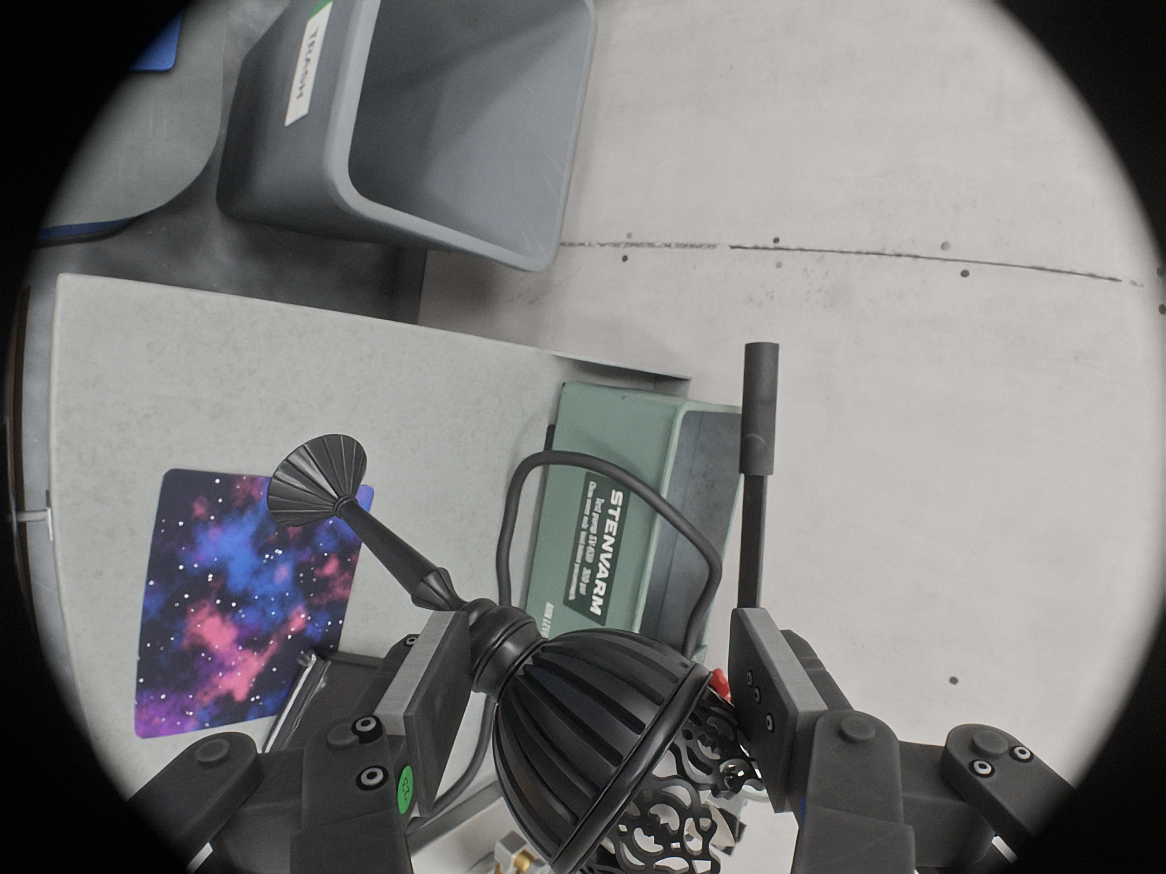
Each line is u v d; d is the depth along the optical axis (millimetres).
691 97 635
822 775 64
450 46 702
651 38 667
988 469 458
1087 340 406
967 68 449
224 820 59
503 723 106
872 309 519
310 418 314
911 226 493
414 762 81
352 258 947
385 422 357
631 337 695
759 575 450
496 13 619
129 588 248
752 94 587
